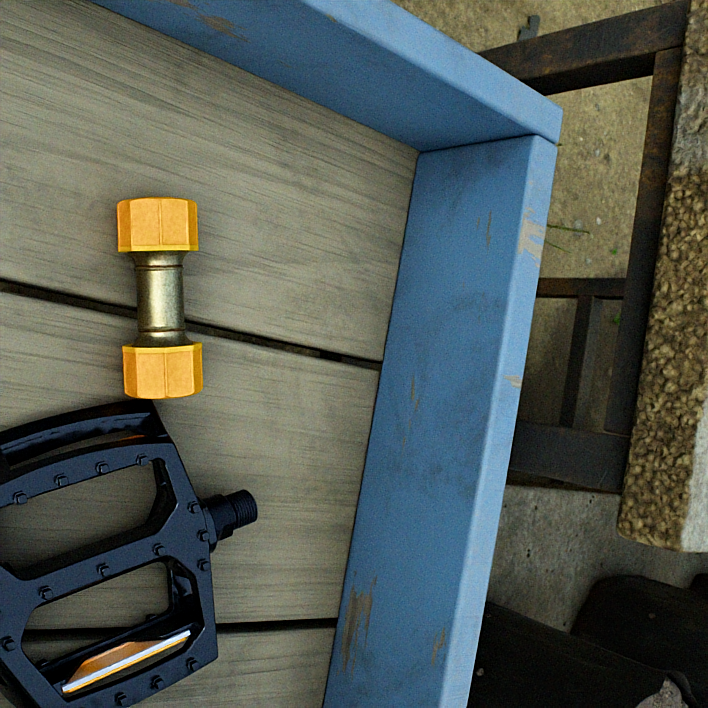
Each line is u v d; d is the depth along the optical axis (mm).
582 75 500
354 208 378
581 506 759
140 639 305
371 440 388
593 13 1783
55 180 287
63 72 286
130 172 305
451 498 344
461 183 373
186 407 328
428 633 340
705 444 368
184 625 310
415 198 396
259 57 317
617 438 426
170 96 314
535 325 1699
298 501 367
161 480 313
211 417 335
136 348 290
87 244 296
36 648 291
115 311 1099
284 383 359
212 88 326
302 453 367
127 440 290
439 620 337
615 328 1902
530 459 466
